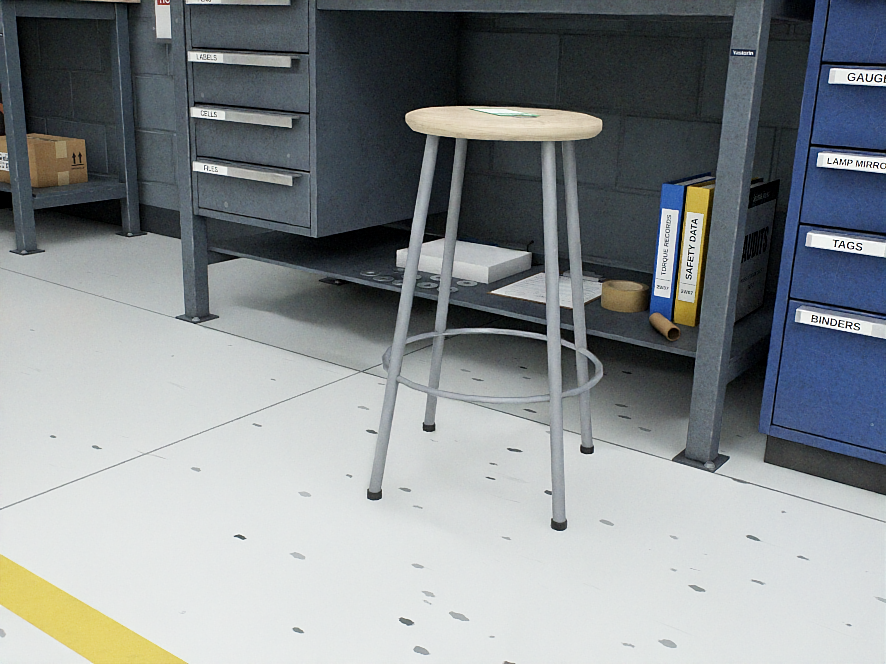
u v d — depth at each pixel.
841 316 1.708
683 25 2.416
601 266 2.612
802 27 2.254
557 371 1.585
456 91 2.717
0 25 3.214
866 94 1.634
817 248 1.736
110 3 3.513
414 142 2.610
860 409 1.753
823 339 1.764
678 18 2.324
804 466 1.868
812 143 1.702
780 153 2.345
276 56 2.277
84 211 4.074
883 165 1.610
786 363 1.814
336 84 2.325
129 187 3.725
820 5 1.646
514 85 2.735
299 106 2.313
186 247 2.665
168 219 3.761
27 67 4.098
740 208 1.743
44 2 3.312
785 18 1.761
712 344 1.823
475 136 1.502
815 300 1.758
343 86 2.346
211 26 2.429
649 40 2.476
